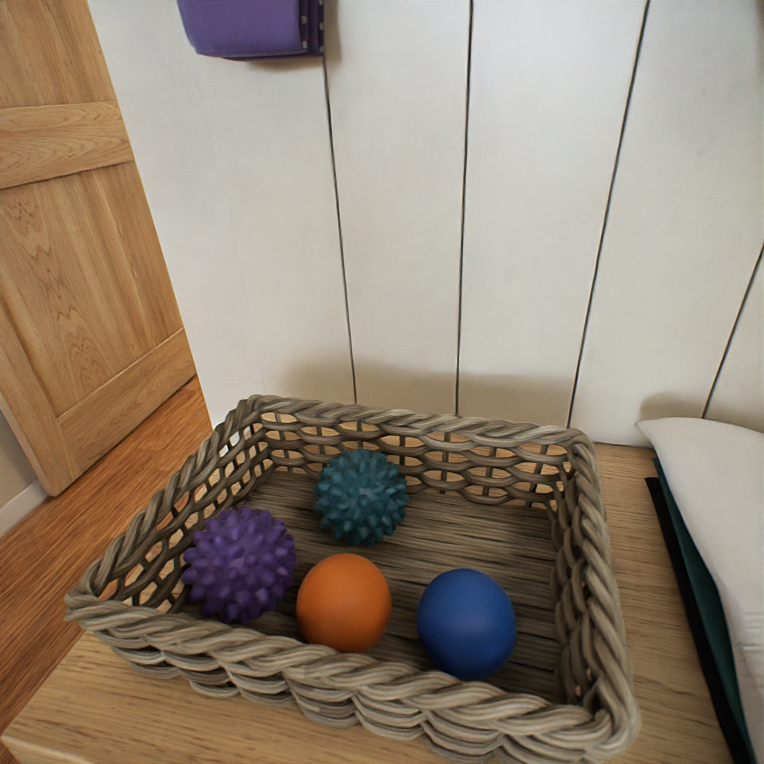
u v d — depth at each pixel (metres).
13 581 1.398
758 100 0.357
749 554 0.300
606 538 0.324
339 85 0.415
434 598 0.312
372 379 0.557
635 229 0.415
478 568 0.398
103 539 1.505
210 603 0.331
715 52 0.350
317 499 0.470
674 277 0.427
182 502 1.618
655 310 0.444
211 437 0.433
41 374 1.566
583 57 0.367
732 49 0.347
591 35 0.360
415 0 0.375
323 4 0.364
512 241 0.443
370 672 0.254
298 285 0.519
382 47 0.394
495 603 0.306
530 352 0.493
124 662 0.353
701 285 0.425
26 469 1.605
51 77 1.526
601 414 0.509
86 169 1.650
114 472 1.760
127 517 1.575
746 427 0.480
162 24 0.444
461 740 0.273
